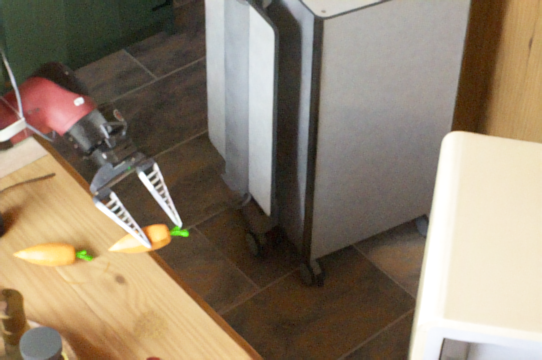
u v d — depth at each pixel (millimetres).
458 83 2763
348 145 2700
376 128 2714
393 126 2743
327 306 2921
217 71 2757
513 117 2982
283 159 2831
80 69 3634
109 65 3653
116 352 1850
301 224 2866
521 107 2939
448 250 1872
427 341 1803
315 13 2372
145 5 3593
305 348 2816
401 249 3078
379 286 2976
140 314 1913
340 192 2799
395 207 2961
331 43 2451
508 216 1935
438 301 1789
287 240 3092
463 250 1873
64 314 1906
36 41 3367
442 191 1991
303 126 2656
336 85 2544
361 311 2911
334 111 2597
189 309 1925
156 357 1824
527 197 1972
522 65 2865
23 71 3395
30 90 1890
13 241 2030
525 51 2832
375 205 2909
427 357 1831
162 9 3652
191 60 3682
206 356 1851
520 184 1997
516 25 2816
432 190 3001
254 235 3002
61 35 3419
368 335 2852
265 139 2623
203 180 3260
